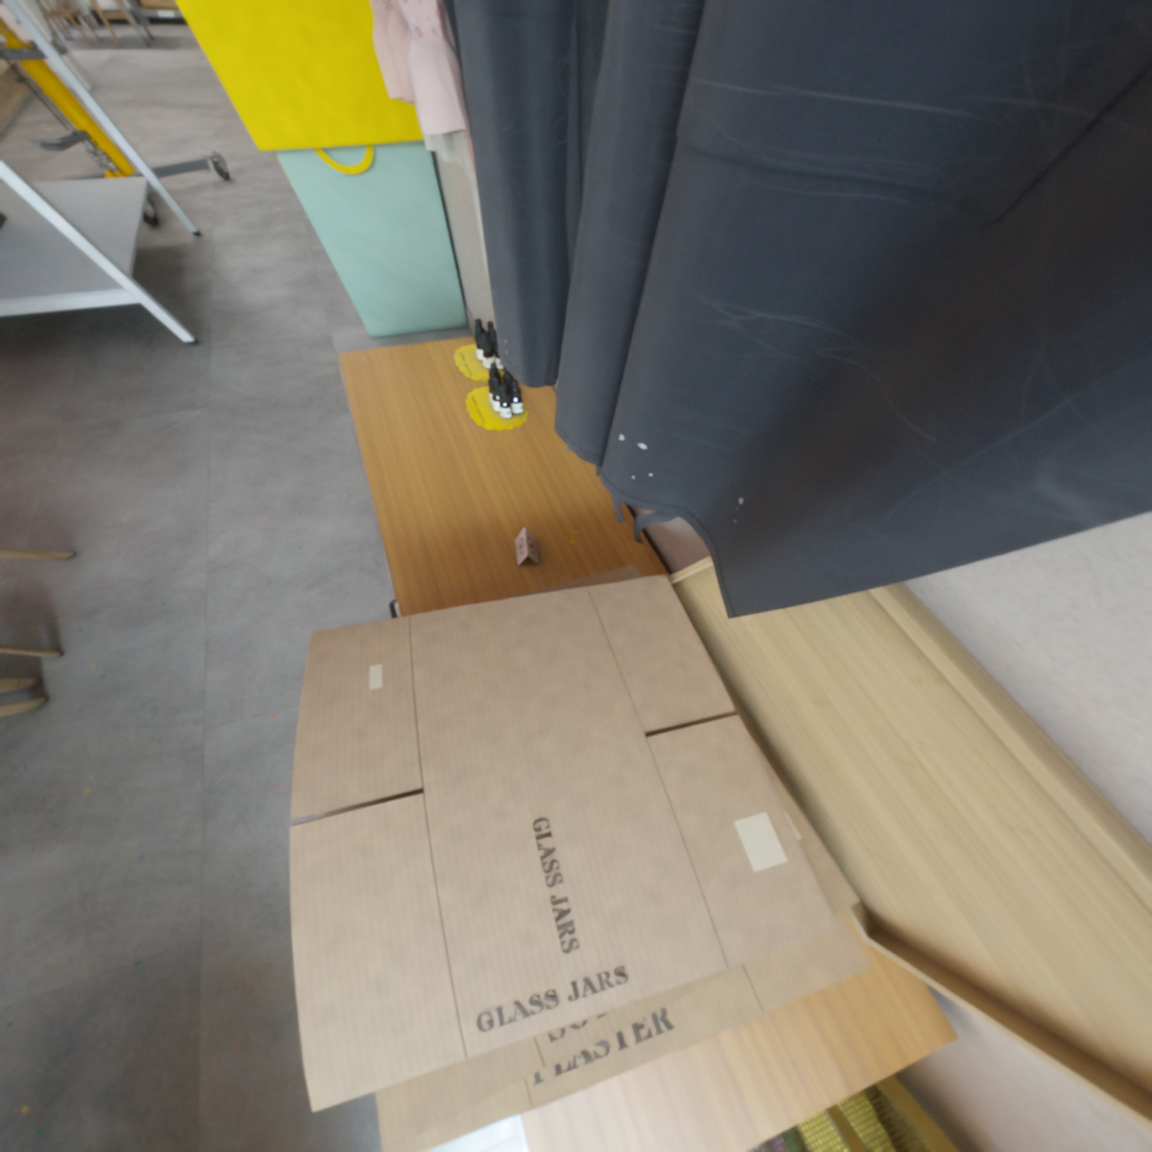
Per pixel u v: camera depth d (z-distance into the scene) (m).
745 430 0.251
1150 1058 0.202
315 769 0.309
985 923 0.258
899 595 0.241
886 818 0.305
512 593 0.545
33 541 0.980
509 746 0.332
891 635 0.262
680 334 0.205
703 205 0.152
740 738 0.357
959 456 0.124
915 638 0.233
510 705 0.351
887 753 0.288
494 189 0.289
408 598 0.535
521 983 0.270
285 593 0.935
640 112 0.159
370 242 1.156
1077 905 0.211
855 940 0.312
